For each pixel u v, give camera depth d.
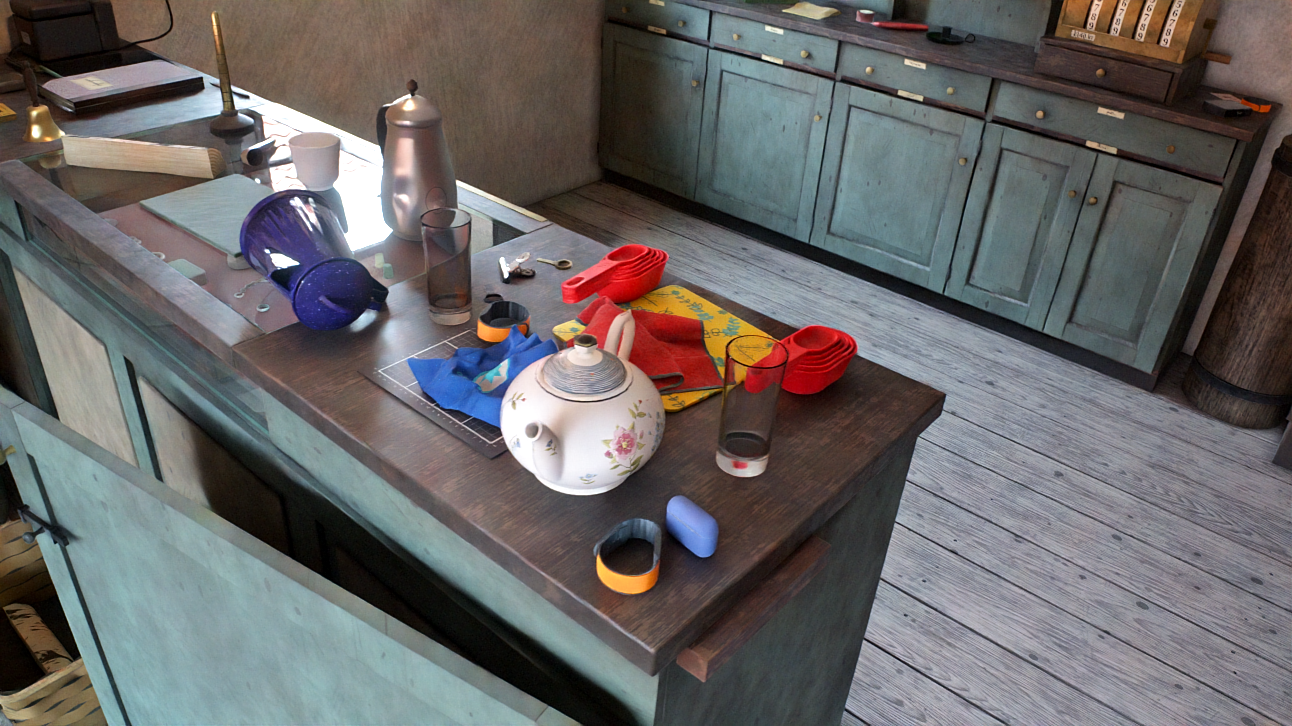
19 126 1.787
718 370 1.159
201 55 2.621
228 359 1.178
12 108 1.876
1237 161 2.488
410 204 1.403
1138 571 2.217
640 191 4.037
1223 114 2.503
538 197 3.907
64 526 1.285
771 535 0.924
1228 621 2.090
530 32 3.525
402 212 1.409
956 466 2.533
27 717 1.539
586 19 3.720
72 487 1.206
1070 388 2.910
